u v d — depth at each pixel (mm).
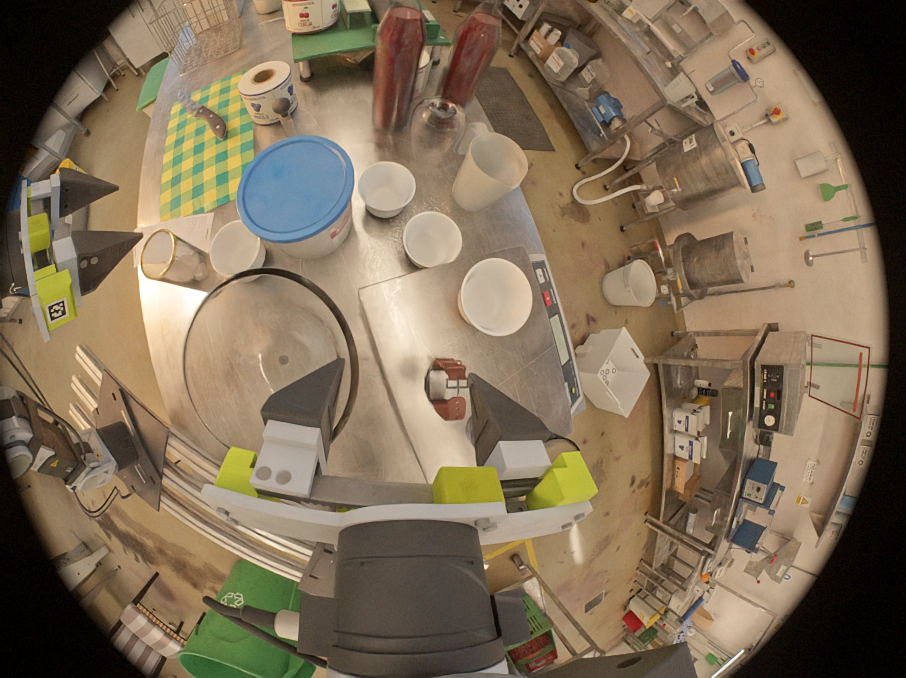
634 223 1518
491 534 90
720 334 1315
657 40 800
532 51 1341
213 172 340
